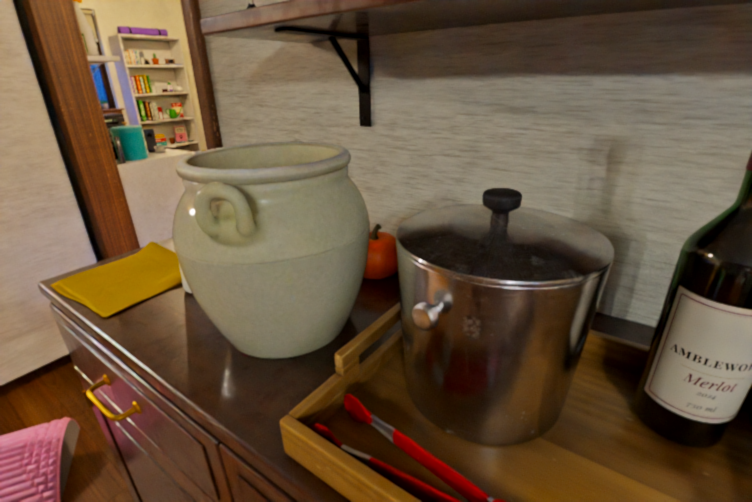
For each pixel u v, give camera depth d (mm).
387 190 703
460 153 599
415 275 313
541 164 536
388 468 302
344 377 387
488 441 343
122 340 518
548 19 472
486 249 299
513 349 292
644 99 444
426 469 326
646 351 408
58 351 1649
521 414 326
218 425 386
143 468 710
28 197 1455
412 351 359
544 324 281
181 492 597
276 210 384
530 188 556
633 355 417
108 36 4705
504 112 540
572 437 351
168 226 1925
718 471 313
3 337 1480
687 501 292
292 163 546
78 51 1441
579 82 476
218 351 492
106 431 796
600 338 433
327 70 689
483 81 542
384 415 381
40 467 1192
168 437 506
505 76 523
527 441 346
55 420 1354
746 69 386
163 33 5073
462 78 558
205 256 390
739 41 382
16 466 1181
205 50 856
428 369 342
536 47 490
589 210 520
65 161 1630
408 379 392
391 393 408
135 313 580
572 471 320
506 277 270
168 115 5348
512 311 276
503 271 275
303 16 430
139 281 667
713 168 429
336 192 426
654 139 452
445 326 306
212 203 389
